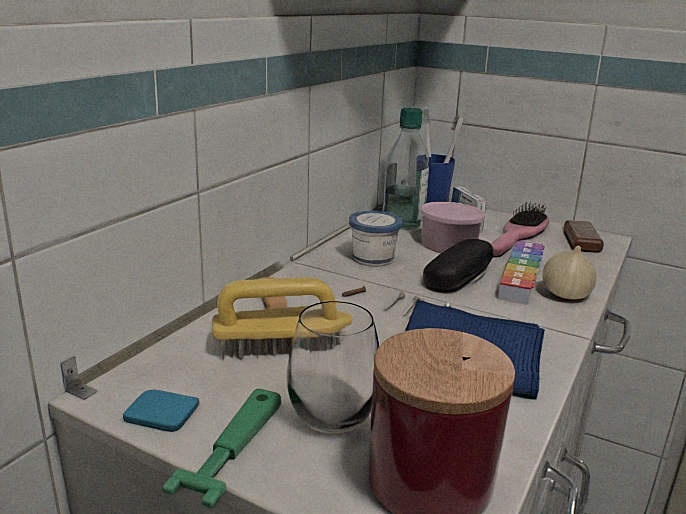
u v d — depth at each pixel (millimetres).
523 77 1168
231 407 643
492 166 1249
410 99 1271
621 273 1191
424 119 1232
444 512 494
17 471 624
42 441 645
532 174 1216
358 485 547
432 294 902
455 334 547
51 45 560
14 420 609
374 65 1103
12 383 599
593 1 1079
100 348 689
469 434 467
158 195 718
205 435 601
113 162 651
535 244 1027
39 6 550
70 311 643
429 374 488
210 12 738
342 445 595
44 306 613
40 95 560
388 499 511
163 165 714
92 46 598
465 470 481
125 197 675
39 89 557
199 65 728
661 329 1186
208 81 747
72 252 630
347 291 886
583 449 1342
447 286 896
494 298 897
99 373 685
